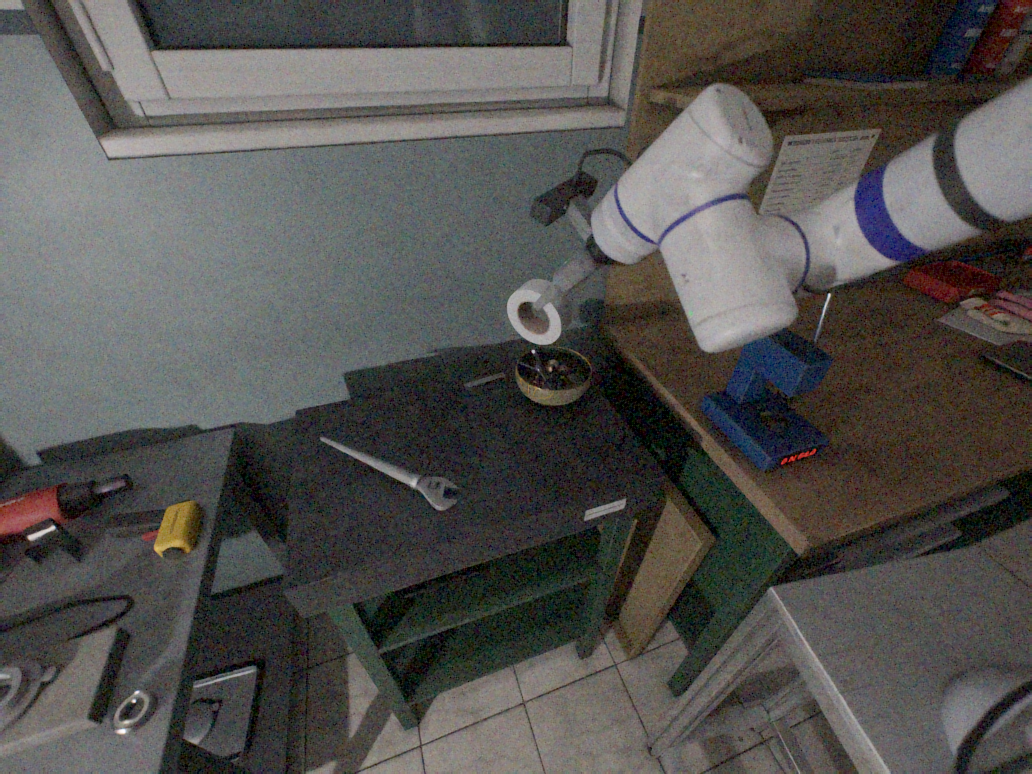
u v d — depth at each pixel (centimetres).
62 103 61.2
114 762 54.4
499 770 114.5
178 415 95.6
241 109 73.7
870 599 59.0
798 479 76.2
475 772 114.2
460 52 77.0
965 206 35.3
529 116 82.5
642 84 81.7
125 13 61.7
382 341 100.9
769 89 81.6
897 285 133.4
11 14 55.1
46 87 59.8
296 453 80.4
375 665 89.2
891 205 39.5
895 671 52.4
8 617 67.6
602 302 115.3
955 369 100.7
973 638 55.3
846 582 60.8
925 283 128.1
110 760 54.5
